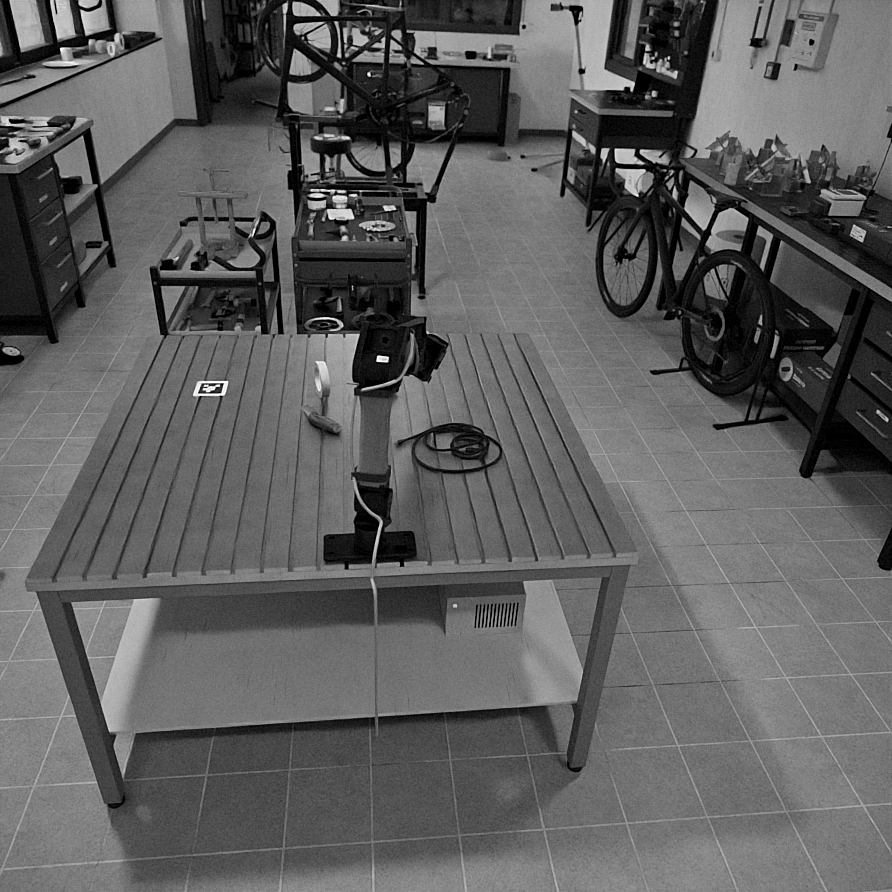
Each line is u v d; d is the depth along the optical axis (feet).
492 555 5.174
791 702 7.338
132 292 15.287
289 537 5.239
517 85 30.323
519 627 6.863
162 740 6.680
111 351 13.028
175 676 6.320
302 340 7.925
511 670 6.533
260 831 6.028
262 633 6.762
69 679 5.328
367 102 14.219
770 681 7.546
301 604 7.085
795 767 6.734
